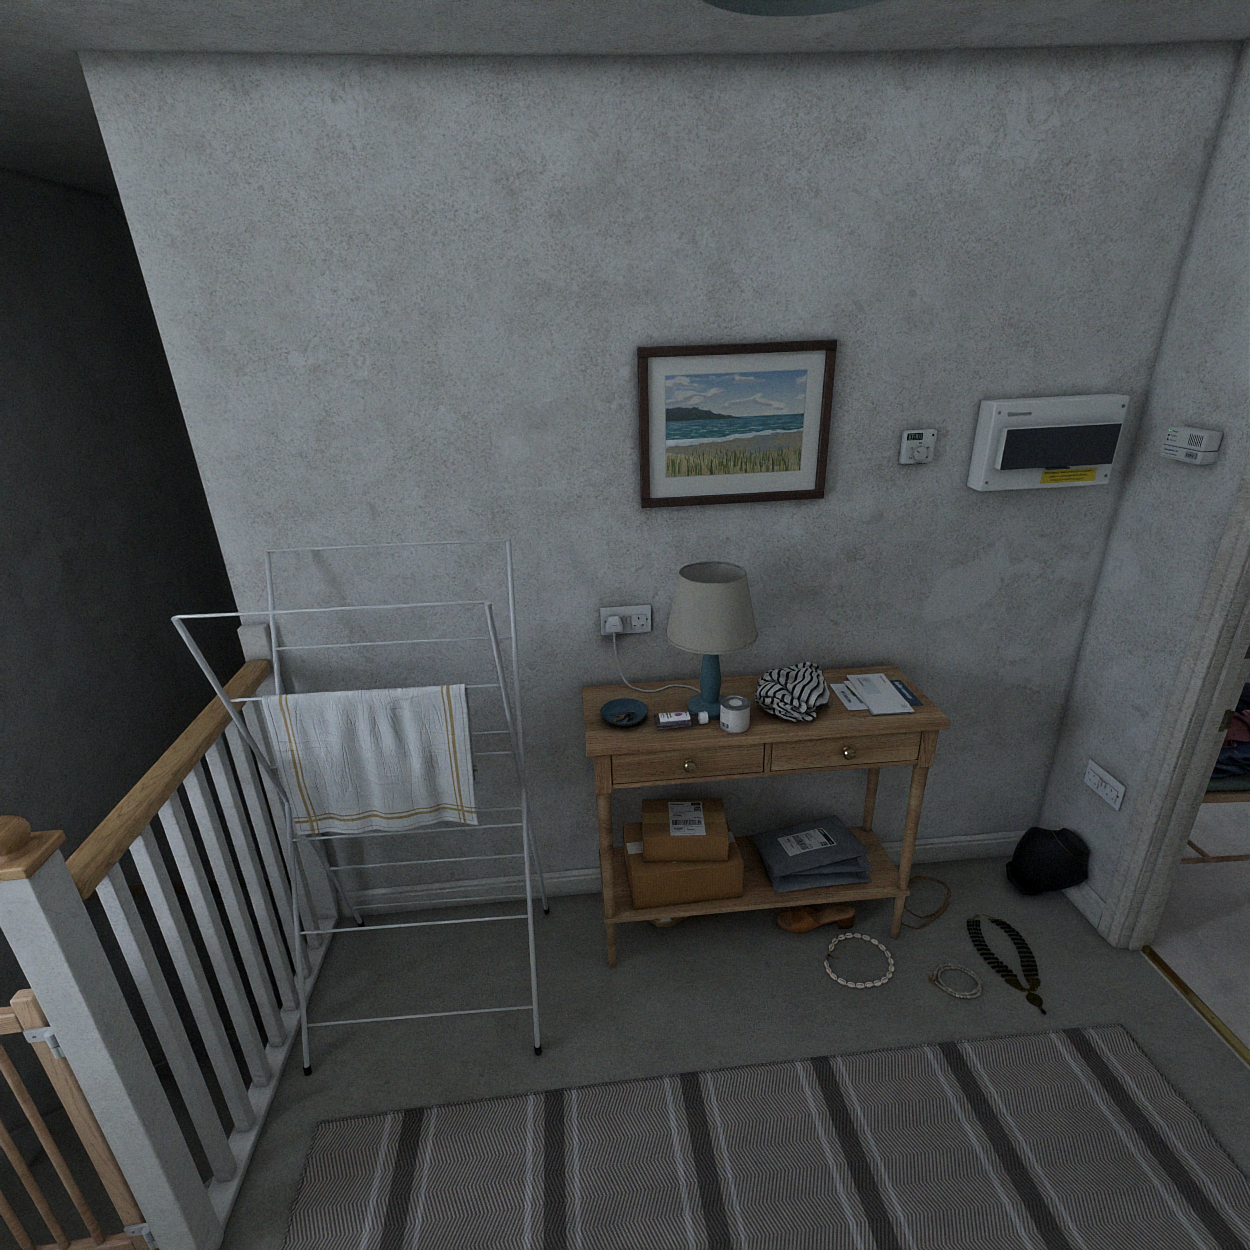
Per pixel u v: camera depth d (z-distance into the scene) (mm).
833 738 1870
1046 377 1871
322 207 1571
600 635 2045
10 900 1083
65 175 2596
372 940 2257
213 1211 1515
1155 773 1950
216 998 3442
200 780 1584
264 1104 1780
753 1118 1726
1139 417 1939
